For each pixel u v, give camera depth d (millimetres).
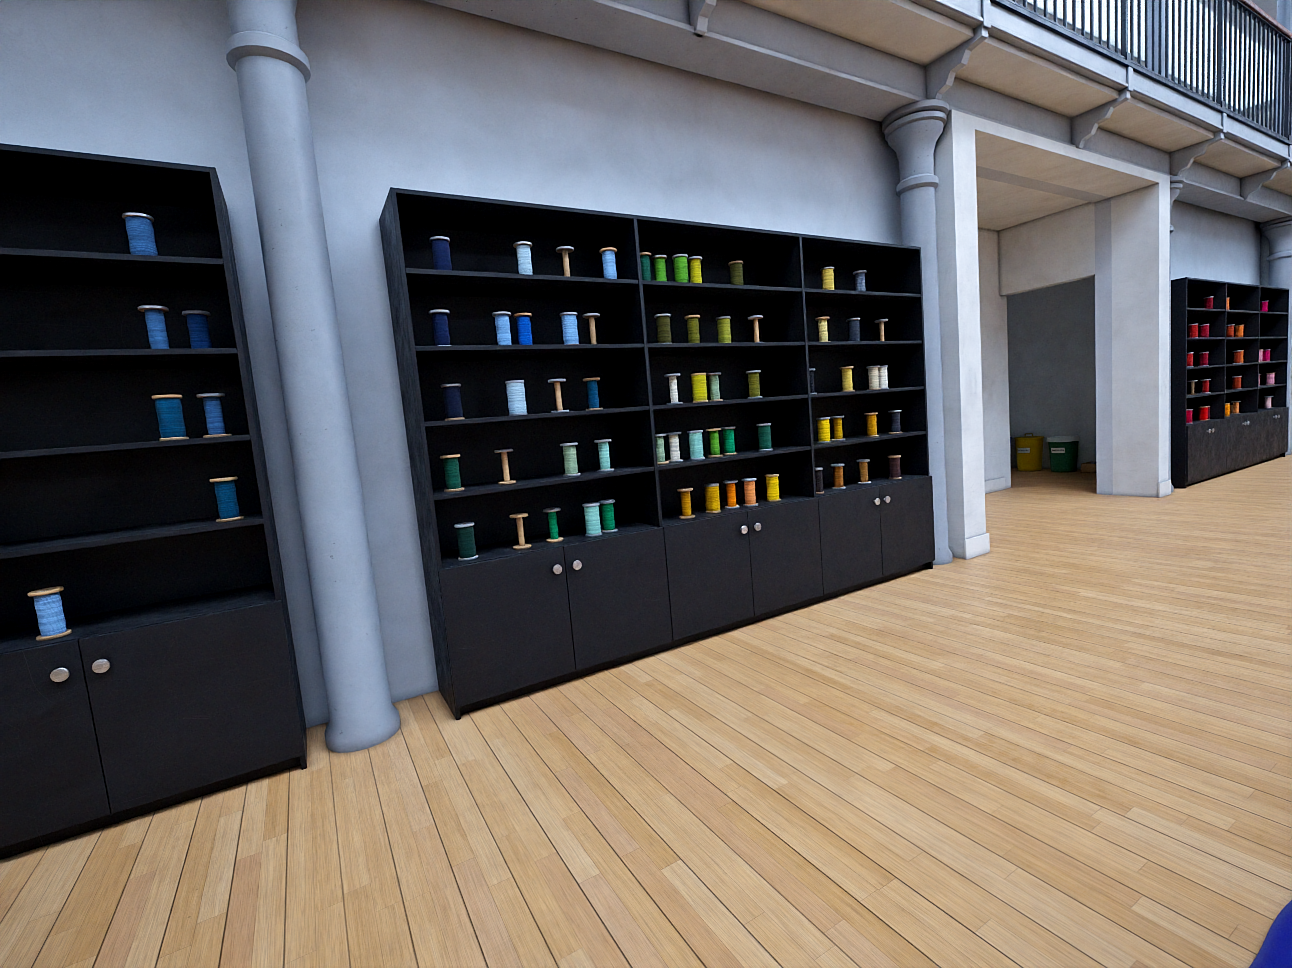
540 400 2898
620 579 2746
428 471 2316
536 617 2547
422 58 2569
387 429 2566
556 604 2591
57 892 1627
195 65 2183
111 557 2119
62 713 1796
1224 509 4947
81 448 1809
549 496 2944
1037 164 4686
